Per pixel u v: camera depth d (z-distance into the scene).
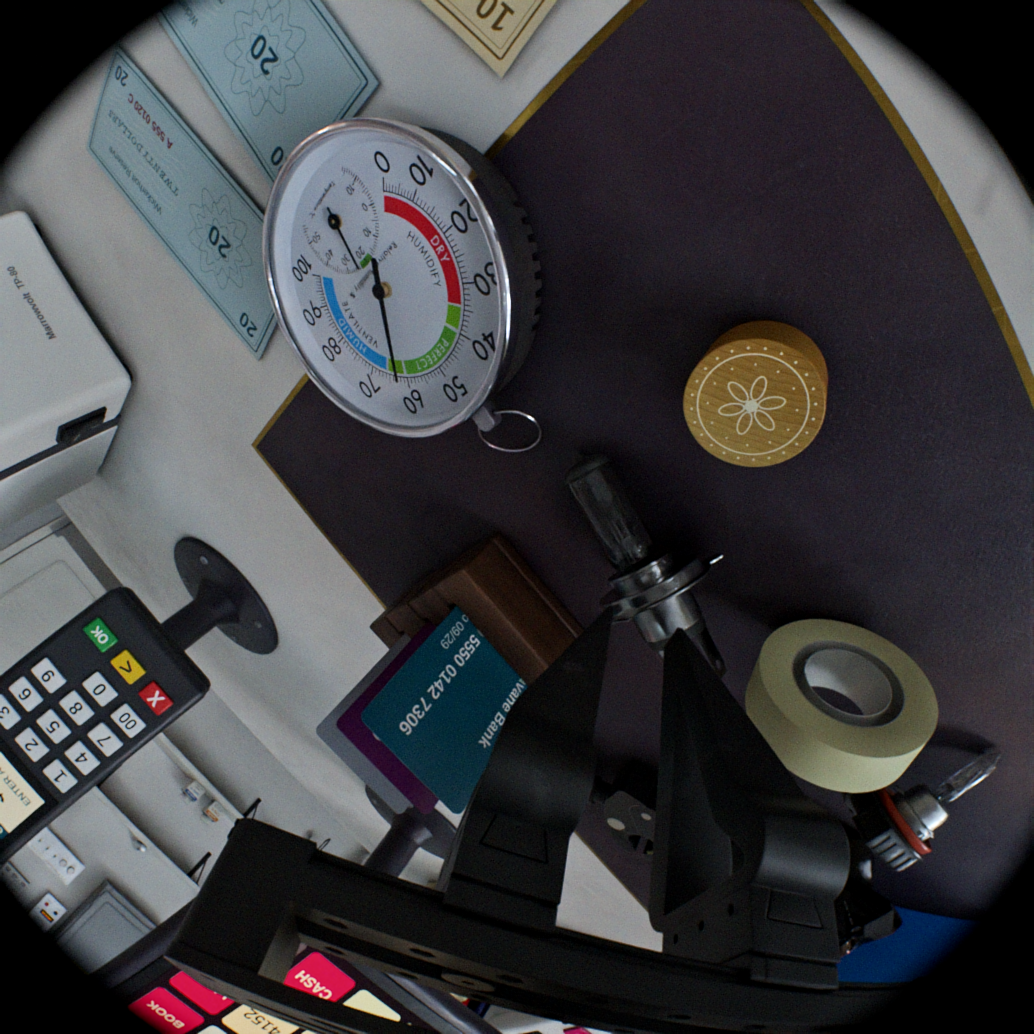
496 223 0.142
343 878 0.083
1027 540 0.137
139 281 0.274
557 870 0.090
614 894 0.384
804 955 0.085
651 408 0.175
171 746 2.257
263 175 0.196
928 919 0.230
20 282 0.278
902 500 0.150
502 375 0.168
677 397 0.169
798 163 0.121
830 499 0.161
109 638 0.278
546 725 0.112
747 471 0.170
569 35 0.128
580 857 0.375
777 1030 0.080
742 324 0.143
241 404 0.284
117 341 0.317
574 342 0.176
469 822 0.093
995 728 0.169
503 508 0.230
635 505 0.197
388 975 0.291
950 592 0.156
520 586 0.231
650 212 0.144
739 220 0.135
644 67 0.125
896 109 0.104
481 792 0.095
